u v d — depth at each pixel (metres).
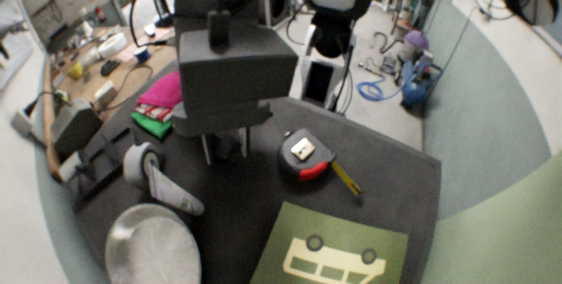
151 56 0.581
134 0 0.091
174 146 0.294
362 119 1.515
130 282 0.152
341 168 0.264
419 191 0.232
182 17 0.127
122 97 0.458
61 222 0.170
